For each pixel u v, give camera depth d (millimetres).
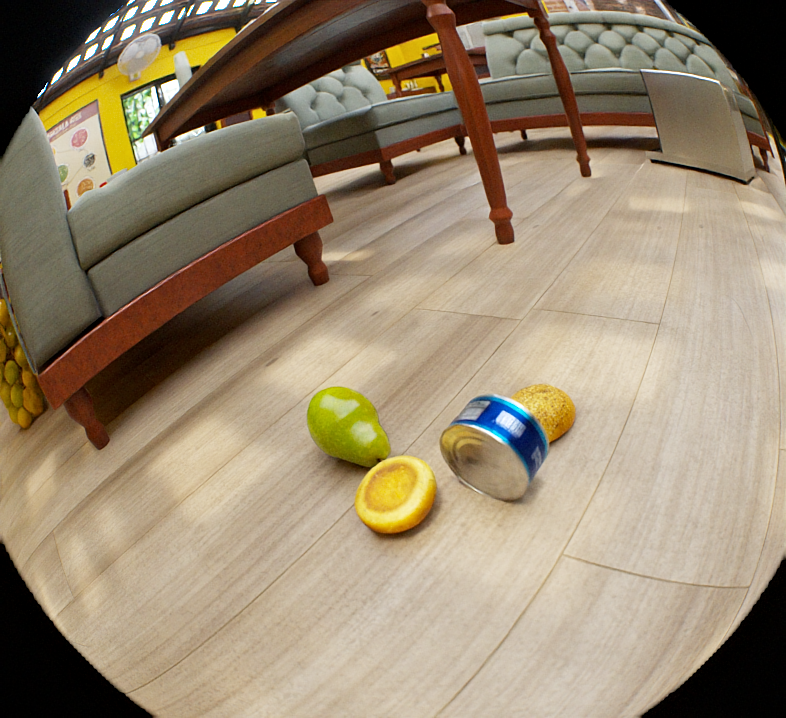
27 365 914
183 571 365
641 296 567
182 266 701
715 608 174
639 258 671
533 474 330
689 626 177
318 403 442
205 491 475
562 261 741
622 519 296
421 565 326
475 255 876
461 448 356
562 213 978
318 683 240
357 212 1615
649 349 464
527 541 315
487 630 256
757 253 561
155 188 621
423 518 352
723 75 1119
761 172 1060
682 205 853
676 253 651
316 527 391
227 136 704
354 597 312
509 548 315
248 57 990
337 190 2404
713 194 885
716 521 245
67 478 576
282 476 468
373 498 364
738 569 189
